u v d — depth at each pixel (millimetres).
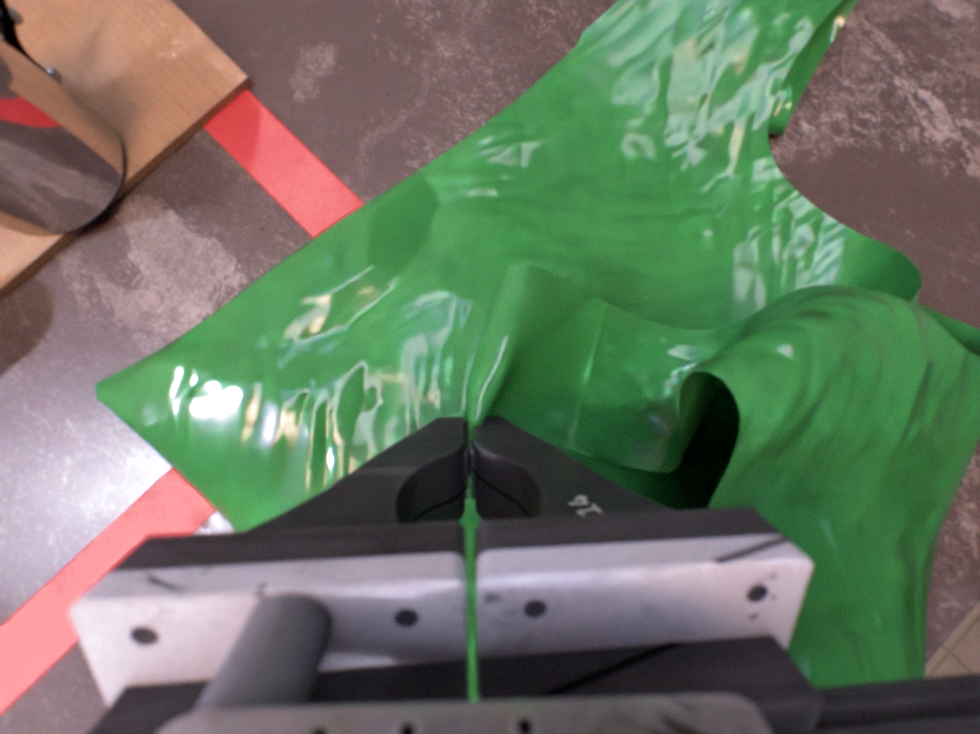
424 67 197
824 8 162
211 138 195
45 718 165
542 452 96
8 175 152
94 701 165
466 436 110
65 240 188
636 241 172
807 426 97
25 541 174
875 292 109
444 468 95
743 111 173
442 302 144
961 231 180
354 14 201
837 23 182
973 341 149
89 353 183
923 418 112
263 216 189
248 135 194
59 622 169
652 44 171
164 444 132
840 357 94
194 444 130
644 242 173
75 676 166
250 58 200
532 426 138
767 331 96
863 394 100
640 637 51
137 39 197
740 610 51
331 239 146
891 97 189
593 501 75
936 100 188
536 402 137
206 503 173
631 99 176
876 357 99
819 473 108
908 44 192
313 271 141
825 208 183
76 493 176
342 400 135
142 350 183
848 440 105
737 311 176
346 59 198
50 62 197
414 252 146
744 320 142
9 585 171
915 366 104
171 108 192
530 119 169
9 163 150
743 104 172
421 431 109
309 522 68
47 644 168
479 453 100
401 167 190
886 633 110
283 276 140
